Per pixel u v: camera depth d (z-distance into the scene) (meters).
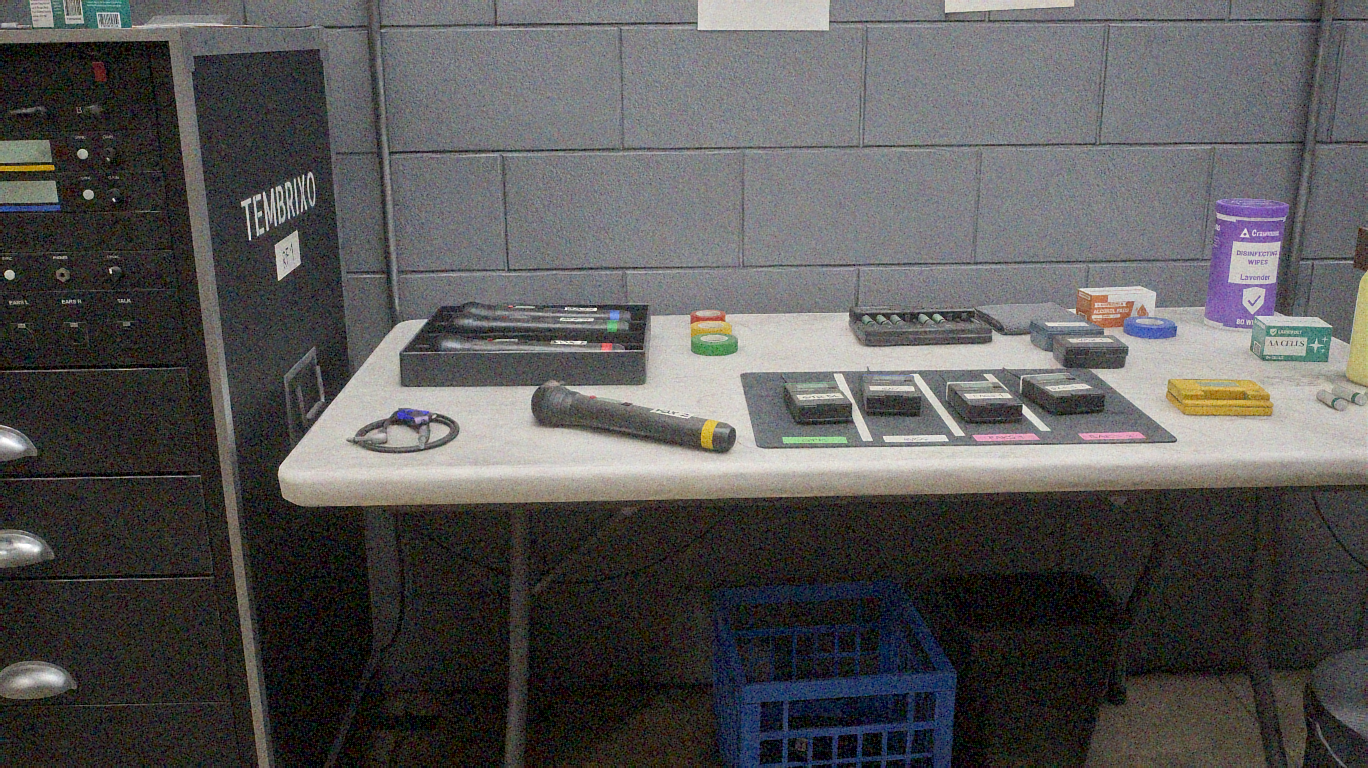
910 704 1.820
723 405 1.574
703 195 2.056
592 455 1.393
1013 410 1.476
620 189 2.048
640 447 1.418
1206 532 2.267
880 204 2.070
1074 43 2.004
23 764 1.536
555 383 1.498
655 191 2.051
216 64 1.374
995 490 1.381
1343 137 2.063
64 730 1.524
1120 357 1.715
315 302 1.777
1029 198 2.076
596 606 2.269
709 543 2.240
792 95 2.013
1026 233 2.093
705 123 2.022
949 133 2.040
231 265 1.414
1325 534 2.277
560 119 2.012
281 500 1.593
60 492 1.433
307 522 1.714
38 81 1.299
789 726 2.087
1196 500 2.248
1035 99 2.028
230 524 1.420
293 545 1.644
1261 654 1.676
